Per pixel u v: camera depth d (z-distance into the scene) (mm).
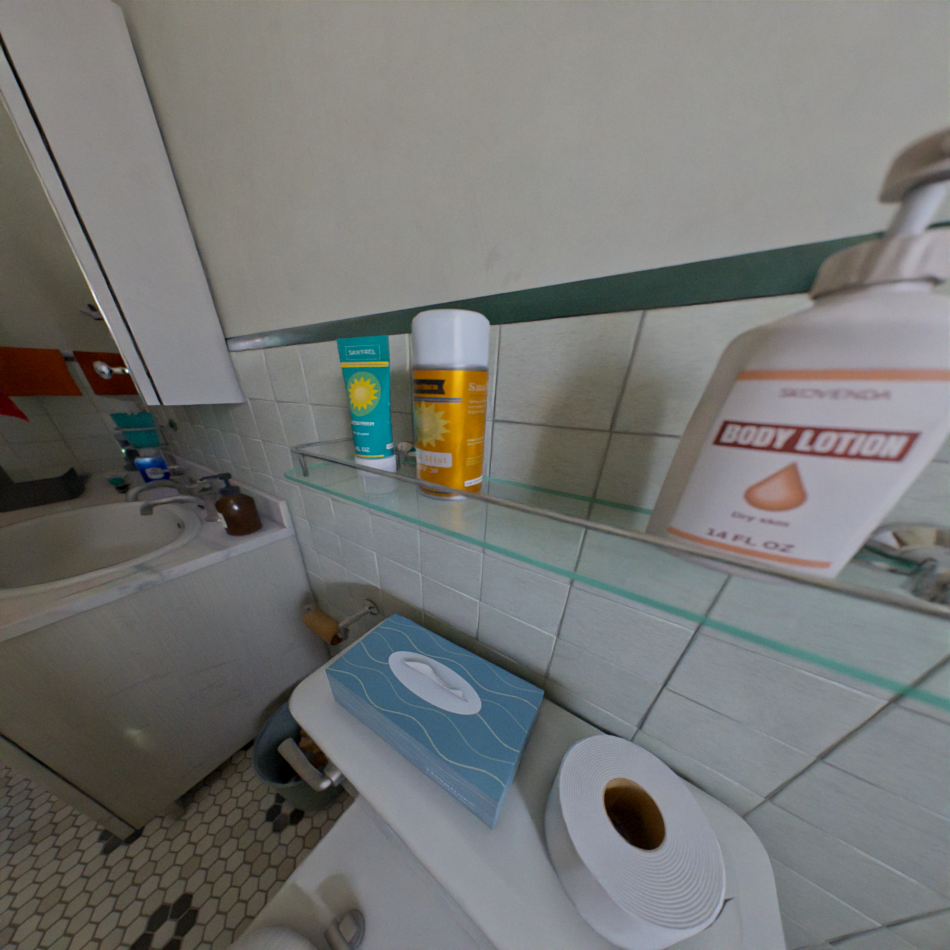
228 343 551
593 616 323
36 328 943
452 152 238
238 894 601
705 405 143
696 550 125
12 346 920
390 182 275
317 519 624
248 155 359
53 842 664
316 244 352
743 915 237
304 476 301
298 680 866
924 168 94
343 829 470
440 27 212
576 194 205
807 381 114
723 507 144
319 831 687
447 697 330
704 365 197
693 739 311
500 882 250
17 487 755
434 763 288
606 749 275
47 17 341
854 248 105
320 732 357
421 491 256
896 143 137
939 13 122
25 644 433
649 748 350
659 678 306
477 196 239
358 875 426
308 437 519
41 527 706
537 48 189
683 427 216
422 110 238
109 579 507
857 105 138
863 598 101
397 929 385
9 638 416
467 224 251
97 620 487
